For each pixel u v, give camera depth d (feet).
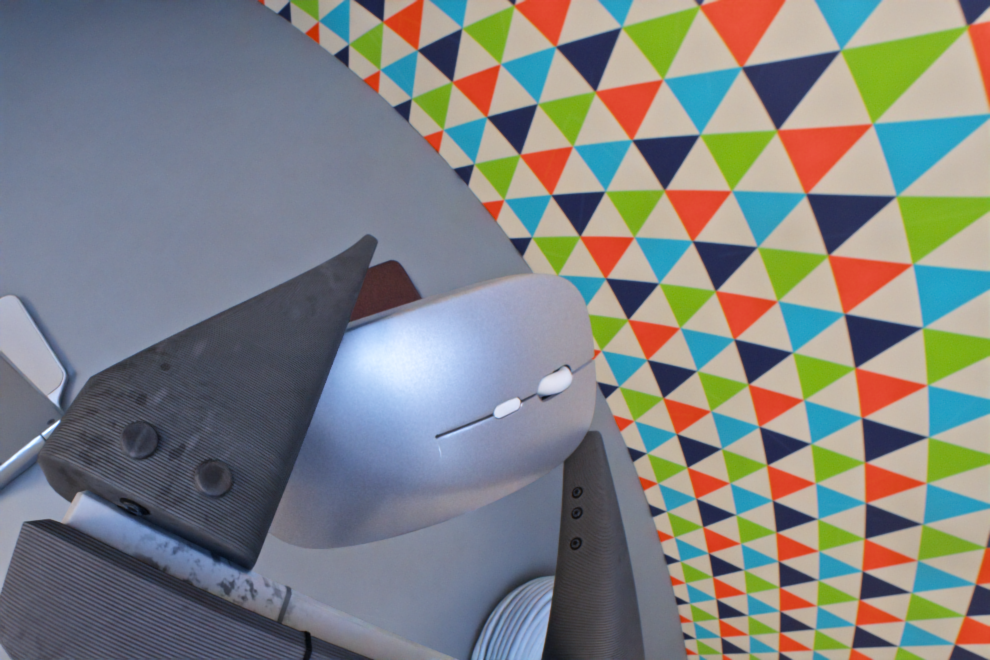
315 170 0.991
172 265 0.911
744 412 0.773
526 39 0.573
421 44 0.781
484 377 0.274
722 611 1.207
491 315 0.262
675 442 1.087
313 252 0.991
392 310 0.285
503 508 1.140
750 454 0.815
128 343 0.893
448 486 0.317
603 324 1.083
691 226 0.617
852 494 0.508
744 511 0.925
